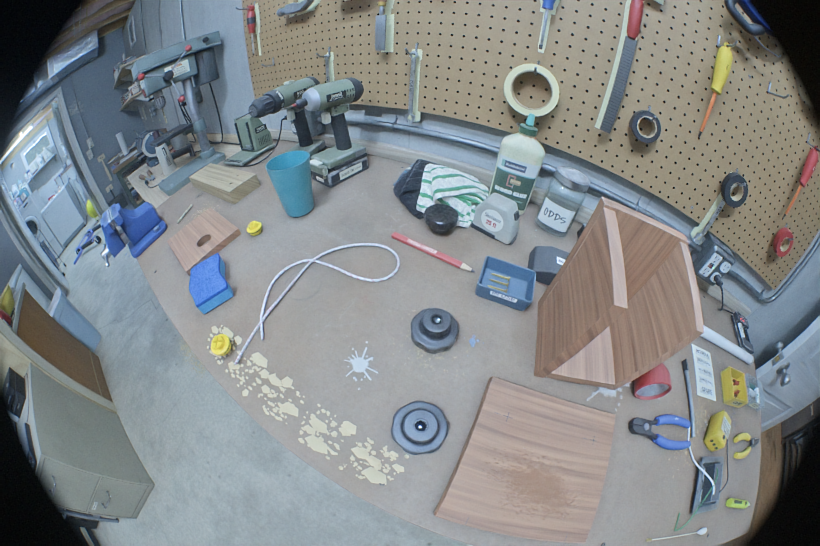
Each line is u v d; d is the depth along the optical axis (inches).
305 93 15.91
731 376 8.71
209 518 21.68
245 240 17.37
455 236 18.37
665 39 6.62
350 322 13.50
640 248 9.09
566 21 10.03
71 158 31.47
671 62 7.55
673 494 5.75
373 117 24.27
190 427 32.84
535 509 6.96
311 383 11.13
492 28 12.91
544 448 8.82
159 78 16.32
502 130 19.59
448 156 23.94
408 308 14.28
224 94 30.24
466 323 13.79
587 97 13.40
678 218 15.15
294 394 10.67
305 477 31.90
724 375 9.55
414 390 11.29
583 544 5.57
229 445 32.80
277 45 20.00
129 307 47.70
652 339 8.62
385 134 25.23
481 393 11.25
